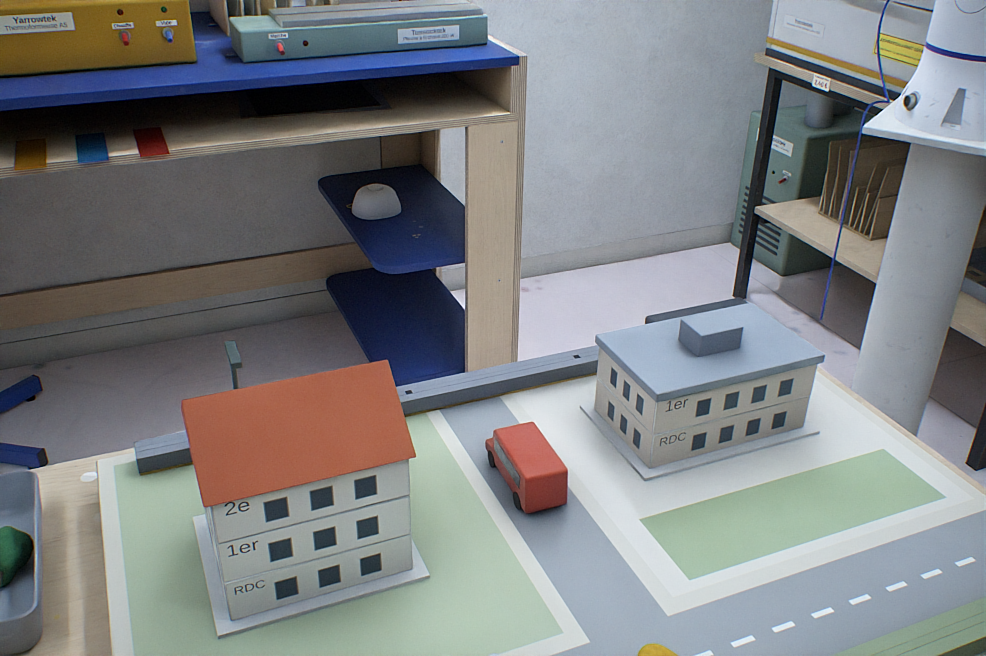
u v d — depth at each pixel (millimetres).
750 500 695
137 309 2452
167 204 2355
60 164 1599
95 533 695
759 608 600
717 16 2737
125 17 1660
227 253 2478
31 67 1638
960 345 2574
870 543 656
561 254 2904
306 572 585
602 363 762
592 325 2638
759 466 731
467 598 604
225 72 1690
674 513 680
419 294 2504
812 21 2269
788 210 2623
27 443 2111
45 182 2217
